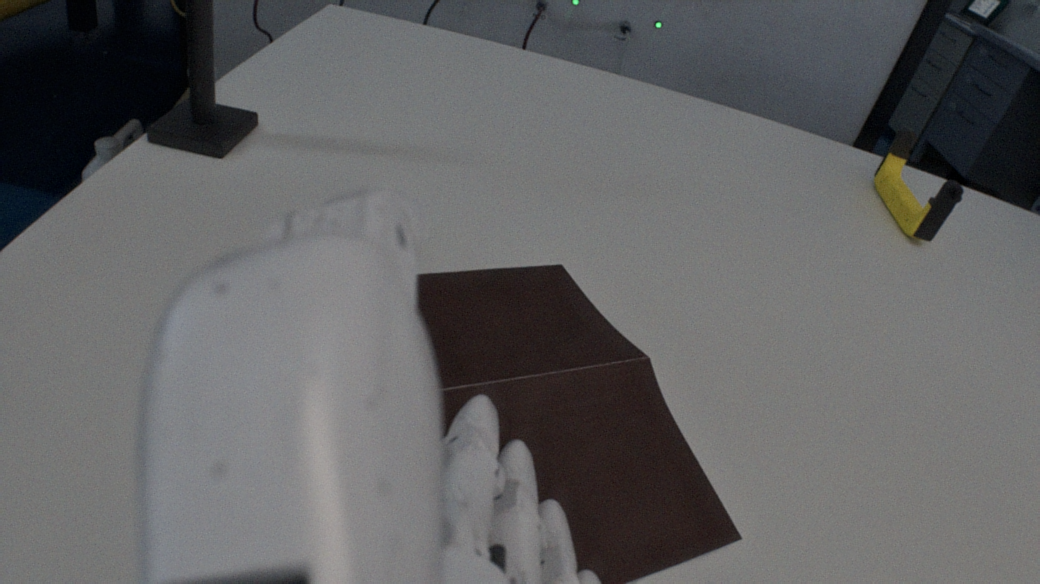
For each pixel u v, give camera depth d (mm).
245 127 443
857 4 1008
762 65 1092
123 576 203
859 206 630
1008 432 393
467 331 337
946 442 369
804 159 695
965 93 2872
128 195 367
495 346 329
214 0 1076
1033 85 2478
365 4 1073
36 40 2025
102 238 332
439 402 59
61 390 253
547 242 434
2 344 261
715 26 1057
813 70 1088
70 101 1751
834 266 512
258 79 529
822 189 639
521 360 319
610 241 455
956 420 389
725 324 410
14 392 244
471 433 146
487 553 106
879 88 1095
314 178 428
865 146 1156
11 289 286
